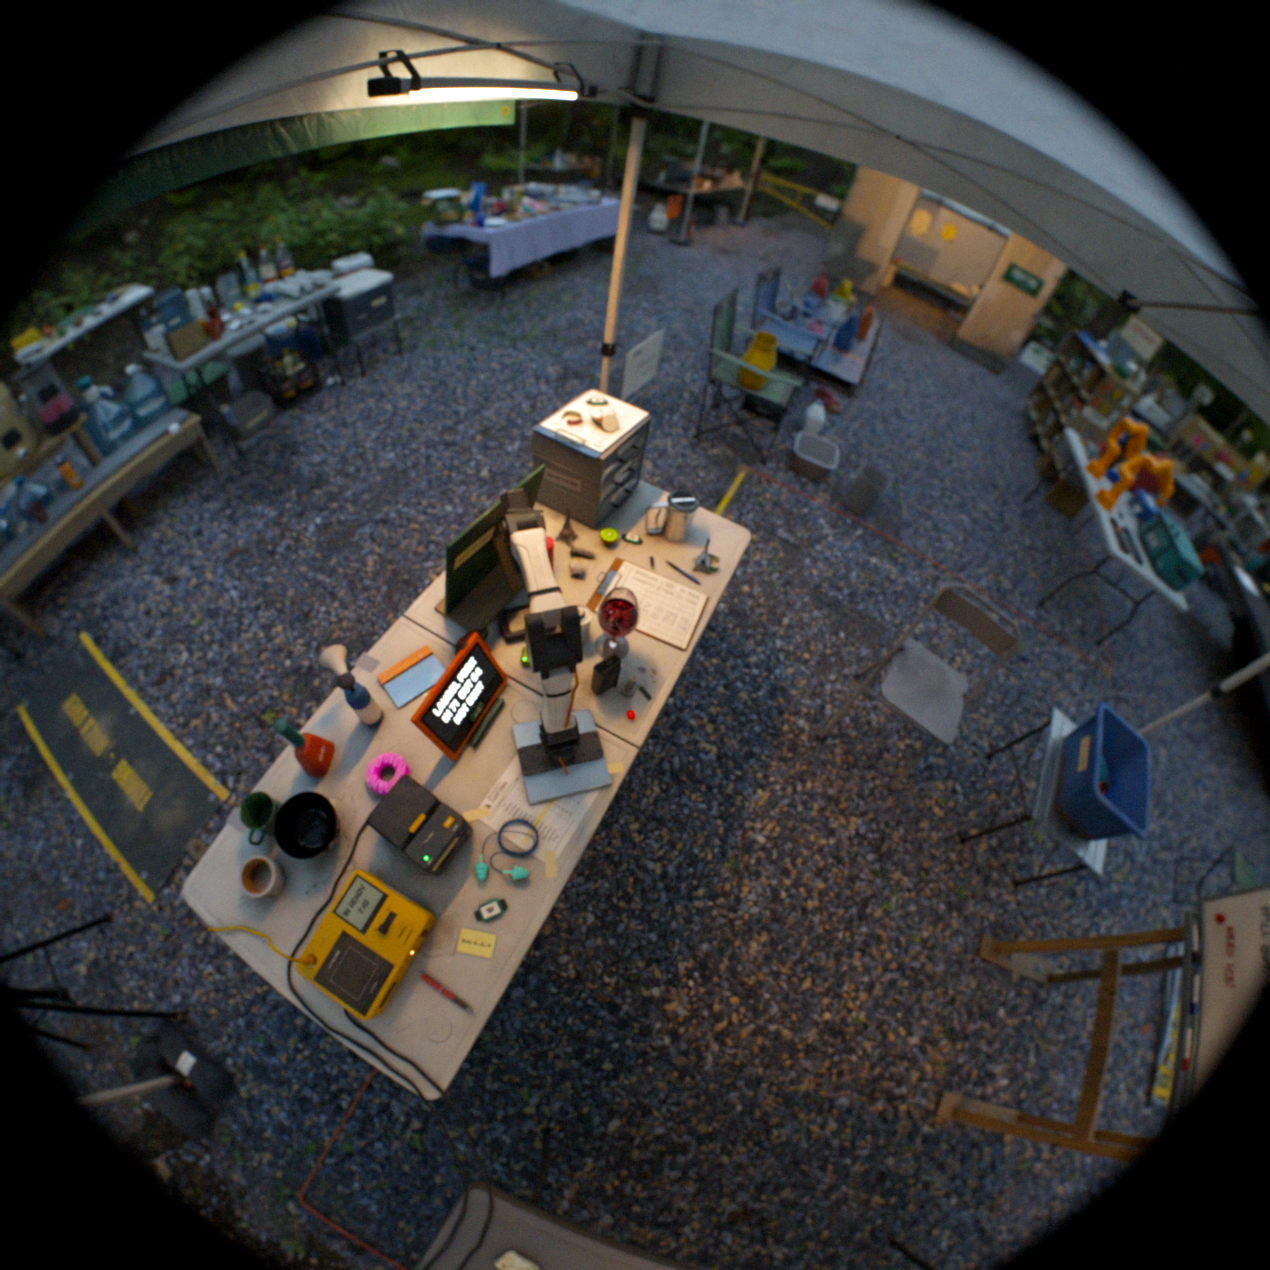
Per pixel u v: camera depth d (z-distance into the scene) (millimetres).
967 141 771
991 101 619
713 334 2570
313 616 2074
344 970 777
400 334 3555
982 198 865
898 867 1856
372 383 3109
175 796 1532
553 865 1022
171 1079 960
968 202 892
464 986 864
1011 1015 1539
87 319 2240
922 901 1782
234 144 398
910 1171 1196
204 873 861
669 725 2058
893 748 2148
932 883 1831
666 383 3545
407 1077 747
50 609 1802
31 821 1295
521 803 1084
